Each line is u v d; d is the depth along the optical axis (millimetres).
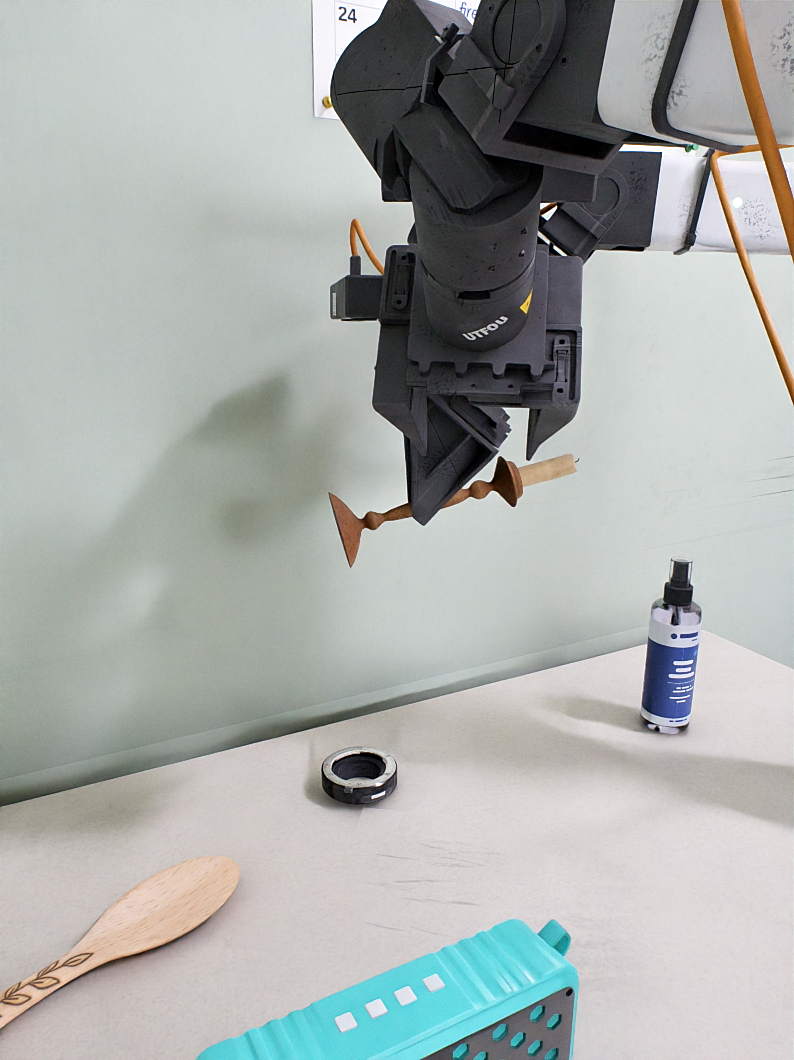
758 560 1039
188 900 515
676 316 869
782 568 1067
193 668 706
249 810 619
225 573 698
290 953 482
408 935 496
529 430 489
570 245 522
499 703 787
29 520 612
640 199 512
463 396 557
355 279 494
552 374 422
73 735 670
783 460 1013
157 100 583
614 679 838
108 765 691
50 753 664
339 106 376
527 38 277
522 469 603
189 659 702
